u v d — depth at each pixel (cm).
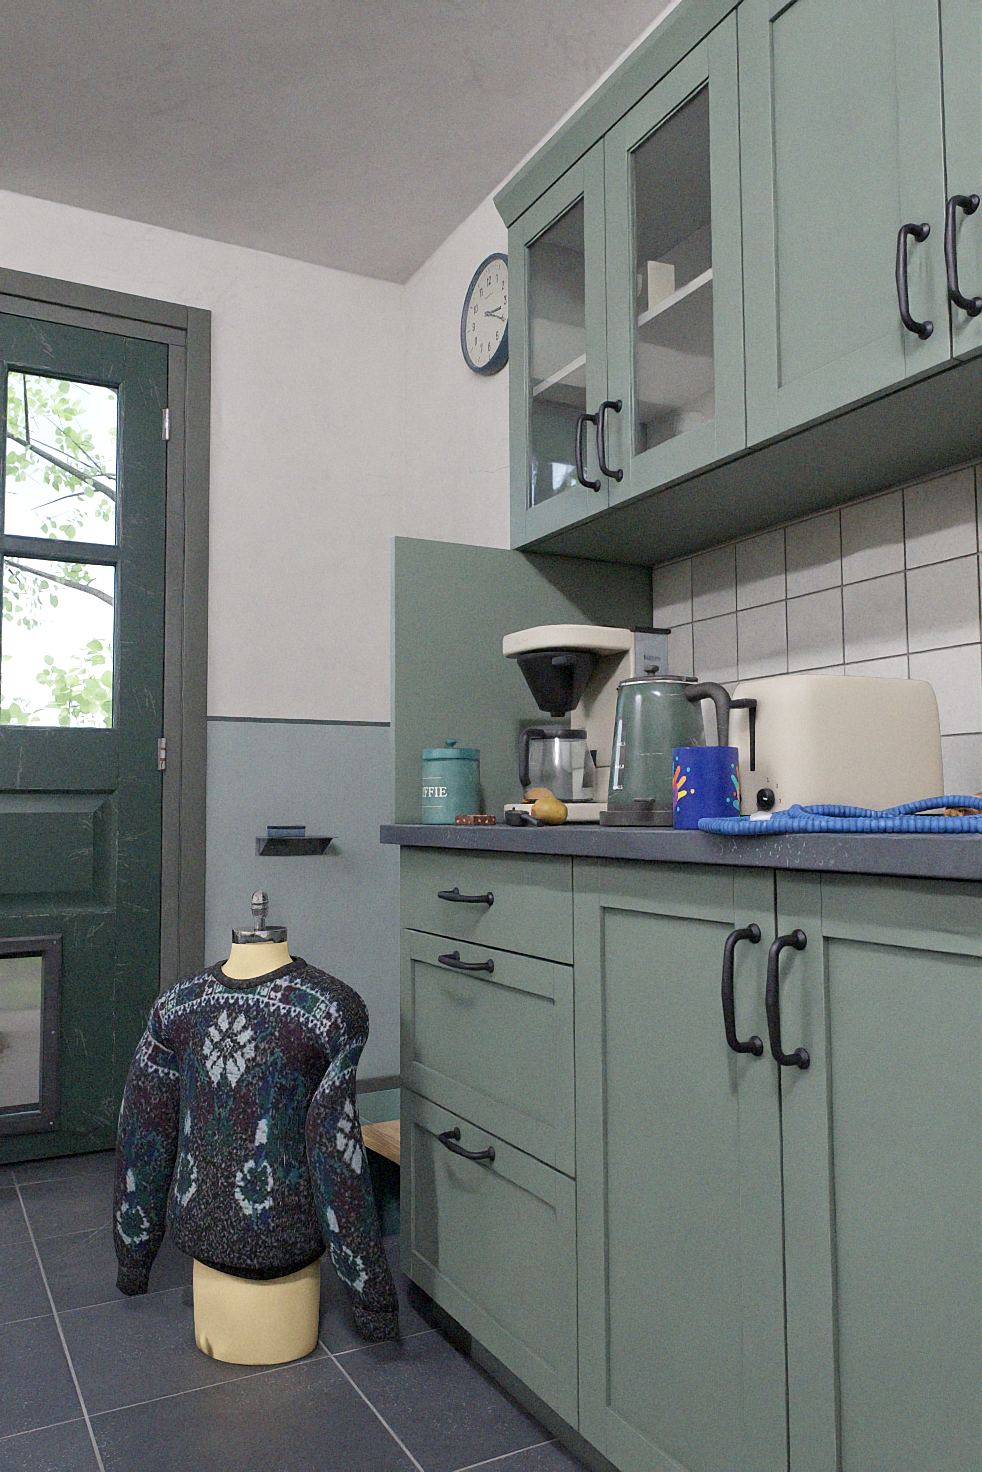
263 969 193.4
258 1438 163.9
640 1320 136.3
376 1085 334.7
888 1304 102.6
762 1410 115.8
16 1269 225.2
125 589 310.6
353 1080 186.2
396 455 352.9
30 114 269.0
